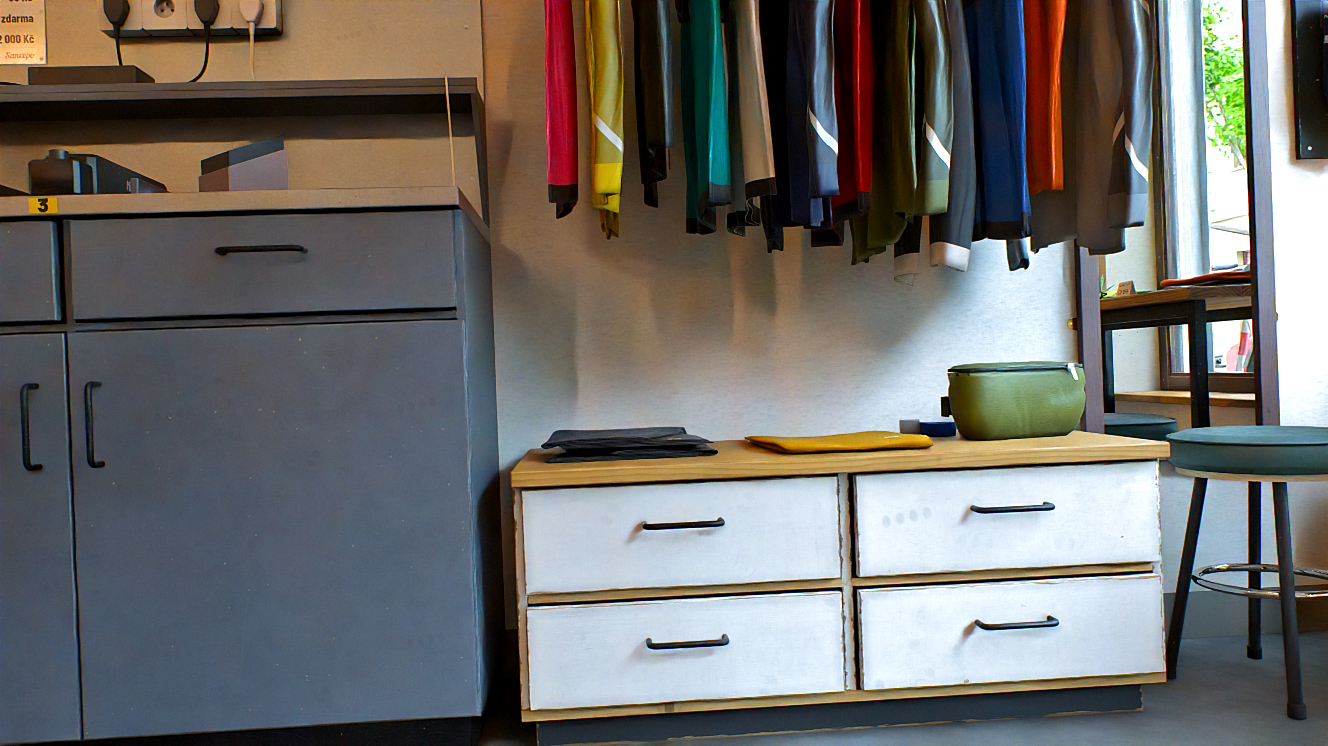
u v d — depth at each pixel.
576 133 1.550
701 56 1.618
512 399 1.973
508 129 1.971
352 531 1.501
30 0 1.892
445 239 1.509
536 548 1.539
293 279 1.493
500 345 1.971
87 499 1.474
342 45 1.935
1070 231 1.750
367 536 1.503
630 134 1.988
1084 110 1.625
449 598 1.511
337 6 1.934
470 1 1.952
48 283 1.469
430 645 1.509
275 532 1.493
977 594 1.588
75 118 1.885
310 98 1.811
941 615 1.584
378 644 1.504
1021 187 1.563
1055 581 1.598
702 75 1.619
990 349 2.040
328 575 1.499
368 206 1.490
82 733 1.481
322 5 1.932
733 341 2.003
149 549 1.481
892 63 1.598
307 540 1.496
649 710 1.572
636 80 1.743
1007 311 2.043
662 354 1.993
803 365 2.013
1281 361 2.084
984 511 1.553
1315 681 1.782
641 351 1.990
